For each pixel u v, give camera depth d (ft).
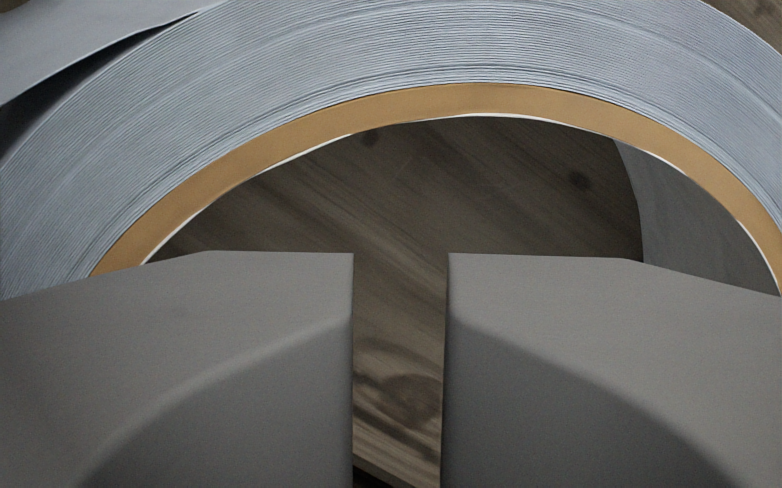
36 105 0.341
